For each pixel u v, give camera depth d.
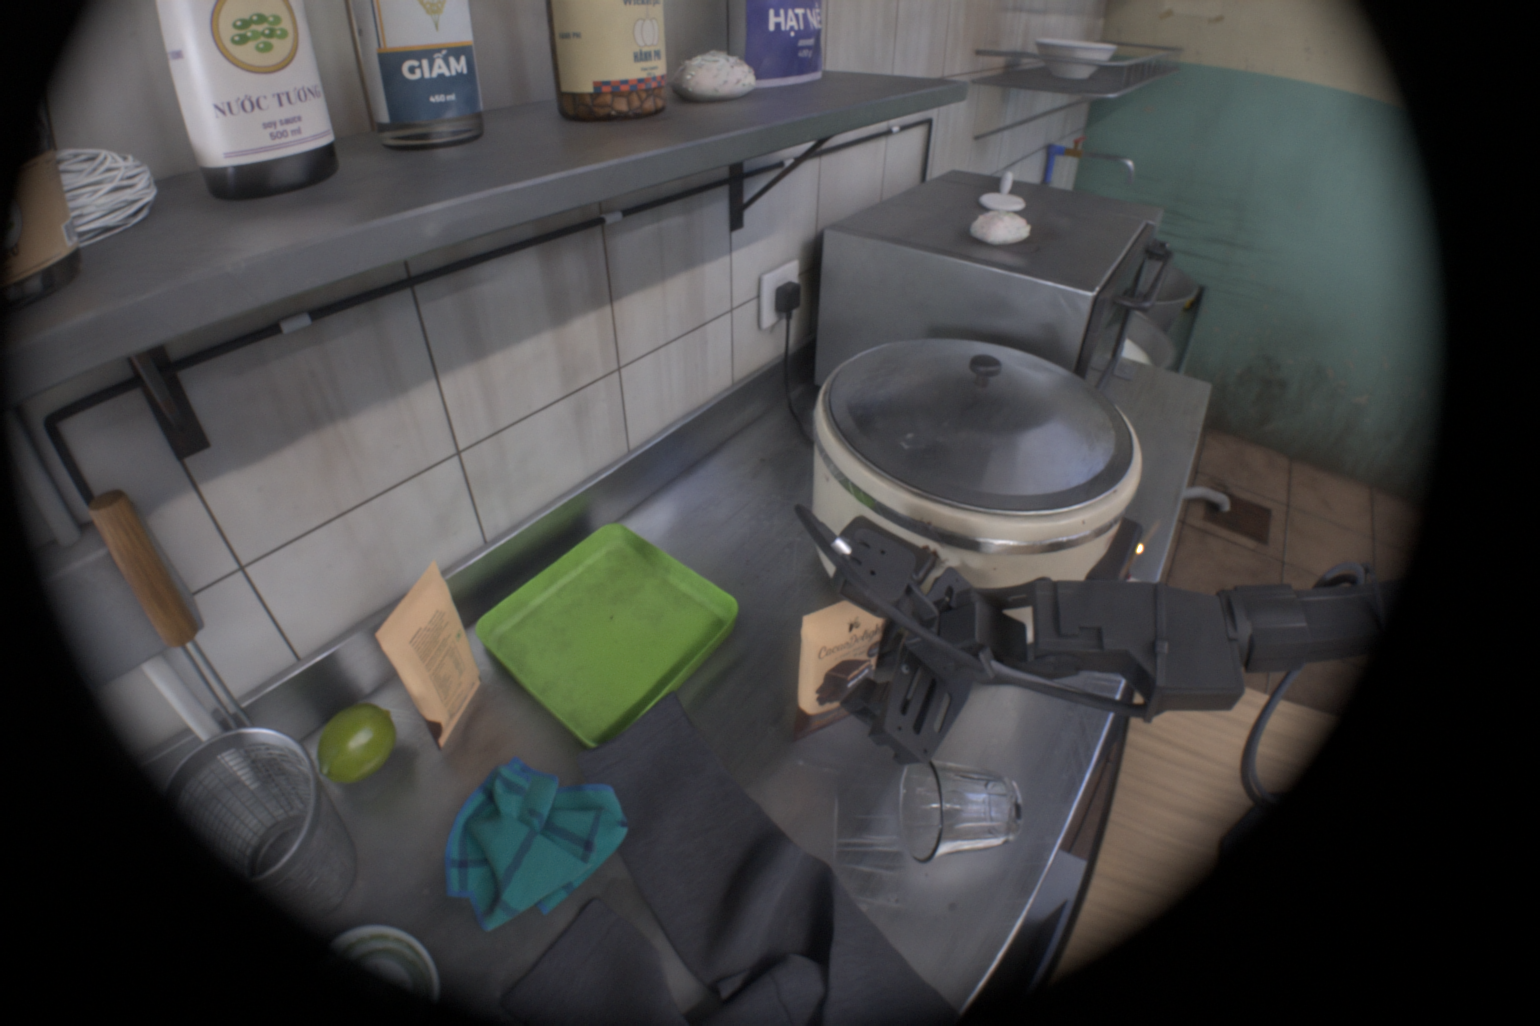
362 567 0.540
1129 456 0.541
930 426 0.556
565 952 0.383
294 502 0.476
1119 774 0.579
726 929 0.388
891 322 0.869
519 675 0.589
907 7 0.951
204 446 0.409
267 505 0.459
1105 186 2.132
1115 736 0.751
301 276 0.223
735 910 0.398
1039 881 0.416
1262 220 1.835
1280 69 1.644
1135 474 0.524
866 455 0.549
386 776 0.498
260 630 0.479
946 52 1.100
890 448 0.551
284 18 0.260
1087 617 0.348
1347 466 1.876
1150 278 1.902
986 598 0.411
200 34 0.238
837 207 0.975
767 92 0.547
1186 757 0.583
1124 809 0.546
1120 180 2.091
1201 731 0.606
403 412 0.529
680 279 0.748
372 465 0.521
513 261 0.567
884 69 0.954
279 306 0.427
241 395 0.423
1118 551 0.552
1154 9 1.817
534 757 0.520
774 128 0.409
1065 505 0.488
